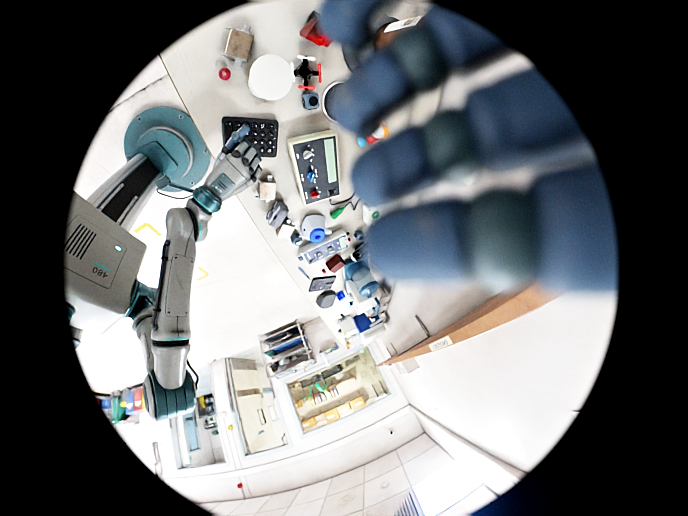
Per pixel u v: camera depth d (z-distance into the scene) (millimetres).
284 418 2651
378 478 1607
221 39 174
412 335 1295
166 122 628
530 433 382
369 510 1075
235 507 1512
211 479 1904
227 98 260
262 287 2173
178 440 2423
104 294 221
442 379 1040
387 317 1788
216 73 216
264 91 171
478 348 606
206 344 2649
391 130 465
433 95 339
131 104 479
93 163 525
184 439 2452
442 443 1569
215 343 2755
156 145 622
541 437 332
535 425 361
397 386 2787
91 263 208
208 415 5181
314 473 2080
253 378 3846
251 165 302
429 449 1751
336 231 702
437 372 1083
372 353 3167
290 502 1551
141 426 2376
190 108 239
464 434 943
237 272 1791
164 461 1999
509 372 466
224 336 2700
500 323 186
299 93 311
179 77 188
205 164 908
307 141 366
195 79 206
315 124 380
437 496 919
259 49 214
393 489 1283
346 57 274
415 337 1250
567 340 258
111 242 268
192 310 1884
